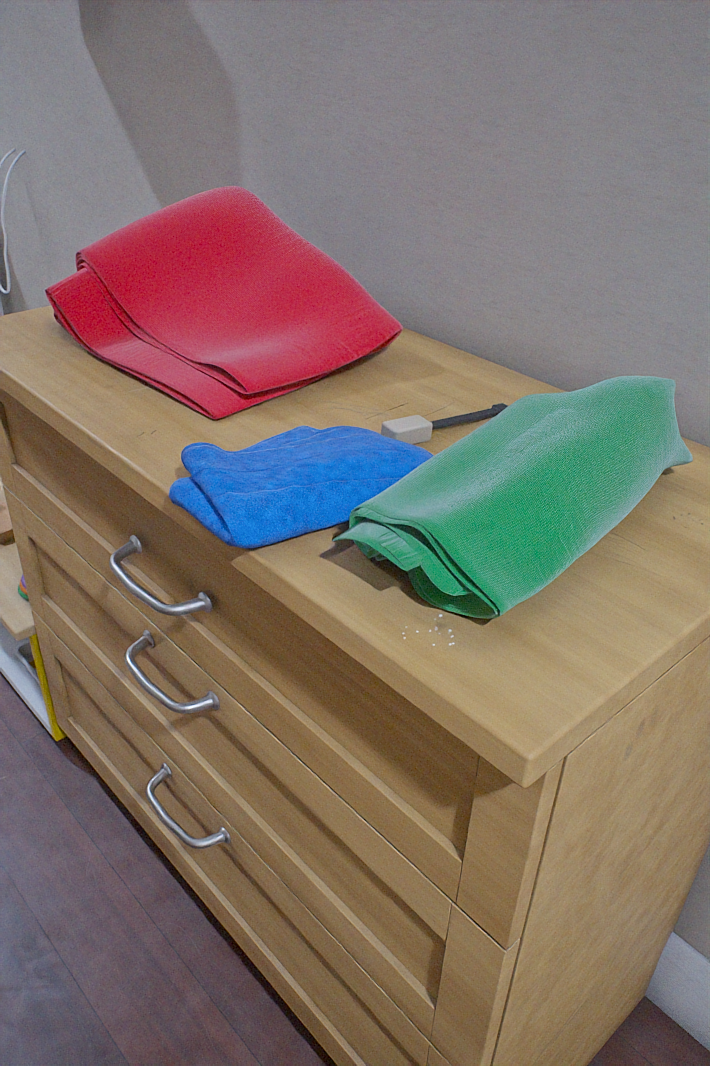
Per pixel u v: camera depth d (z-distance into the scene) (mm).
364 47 974
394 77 957
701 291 782
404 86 951
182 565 844
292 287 974
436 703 545
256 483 678
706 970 1081
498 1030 724
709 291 776
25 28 1541
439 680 546
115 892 1293
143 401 881
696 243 769
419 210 999
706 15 697
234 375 857
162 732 1047
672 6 714
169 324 969
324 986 964
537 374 956
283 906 949
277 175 1167
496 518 595
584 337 892
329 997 964
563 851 617
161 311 979
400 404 891
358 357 931
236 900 1089
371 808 713
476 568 571
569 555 607
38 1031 1123
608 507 643
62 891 1292
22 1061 1092
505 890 607
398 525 601
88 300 977
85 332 975
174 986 1177
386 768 687
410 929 756
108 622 1076
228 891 1100
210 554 771
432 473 646
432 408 885
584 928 765
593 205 832
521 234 905
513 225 909
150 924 1252
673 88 736
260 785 895
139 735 1121
